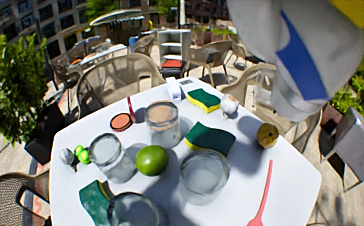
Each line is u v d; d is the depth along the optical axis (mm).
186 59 2345
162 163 227
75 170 232
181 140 324
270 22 50
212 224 170
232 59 3407
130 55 832
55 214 124
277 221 144
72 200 171
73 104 1843
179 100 442
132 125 364
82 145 299
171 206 202
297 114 115
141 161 219
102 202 170
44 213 422
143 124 367
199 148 287
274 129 243
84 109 643
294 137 1190
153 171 219
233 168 259
